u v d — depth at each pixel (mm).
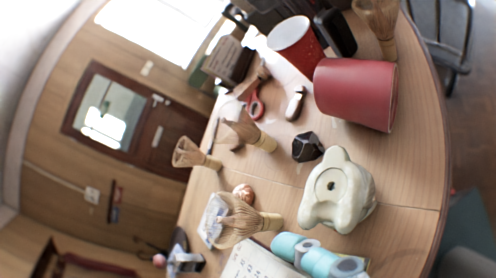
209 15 2151
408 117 132
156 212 1700
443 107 90
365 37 208
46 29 491
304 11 209
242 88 391
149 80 1633
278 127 304
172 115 1863
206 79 1948
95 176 1234
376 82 114
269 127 321
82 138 1136
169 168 1852
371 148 166
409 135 127
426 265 54
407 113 134
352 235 142
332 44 211
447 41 300
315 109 256
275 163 278
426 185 93
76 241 879
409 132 128
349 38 188
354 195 97
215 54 414
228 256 264
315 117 251
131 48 1421
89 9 887
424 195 91
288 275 158
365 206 101
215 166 378
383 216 123
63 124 959
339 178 111
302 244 101
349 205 95
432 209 77
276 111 323
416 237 80
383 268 91
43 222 638
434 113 101
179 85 1884
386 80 105
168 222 1796
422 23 436
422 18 429
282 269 169
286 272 163
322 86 170
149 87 1642
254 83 378
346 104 152
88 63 1081
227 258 263
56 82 836
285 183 248
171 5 1723
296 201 222
